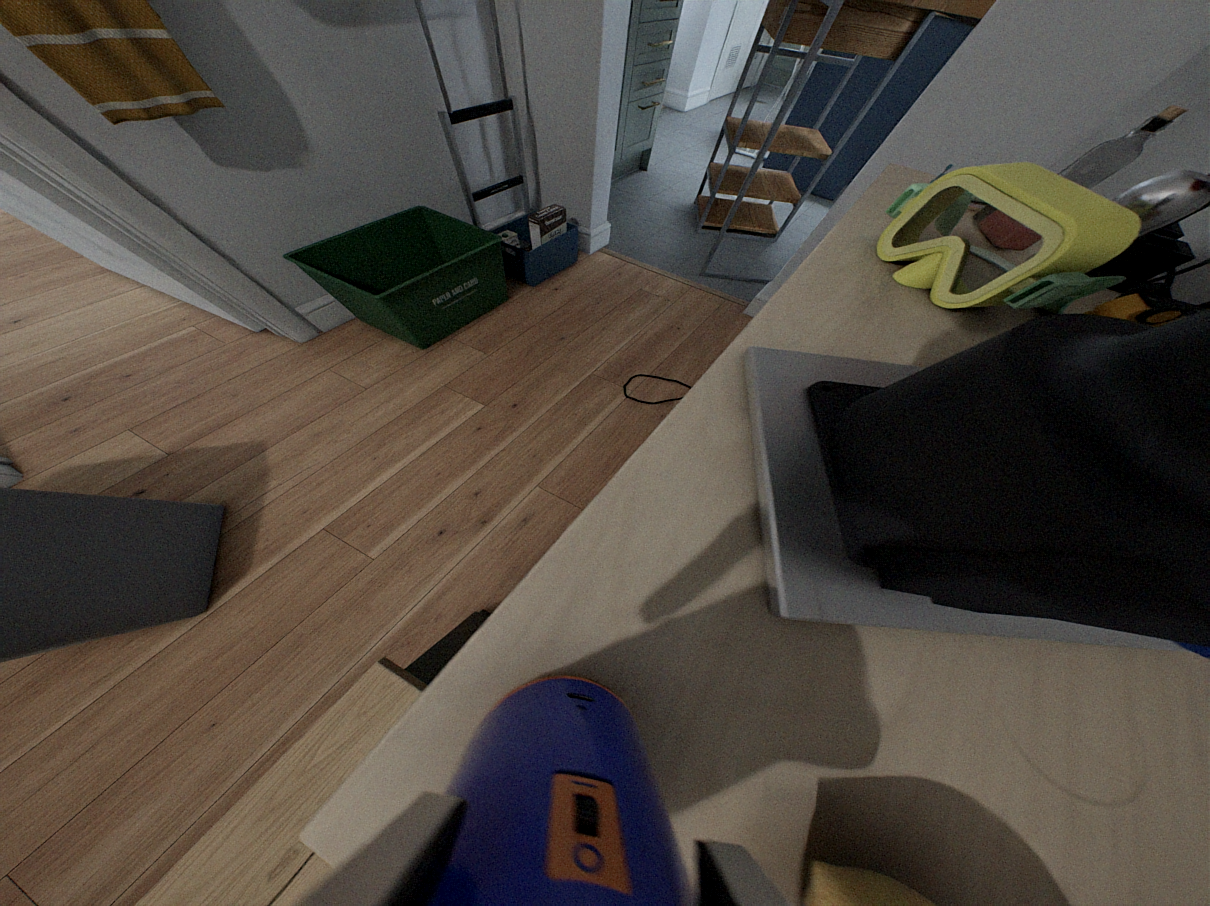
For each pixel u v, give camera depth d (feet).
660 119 9.138
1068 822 0.352
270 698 2.315
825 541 0.453
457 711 0.350
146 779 2.067
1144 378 0.277
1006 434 0.305
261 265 3.192
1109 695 0.419
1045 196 0.647
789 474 0.502
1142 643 0.424
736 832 0.324
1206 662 0.452
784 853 0.320
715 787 0.339
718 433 0.569
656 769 0.342
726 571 0.451
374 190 3.500
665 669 0.387
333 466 3.210
